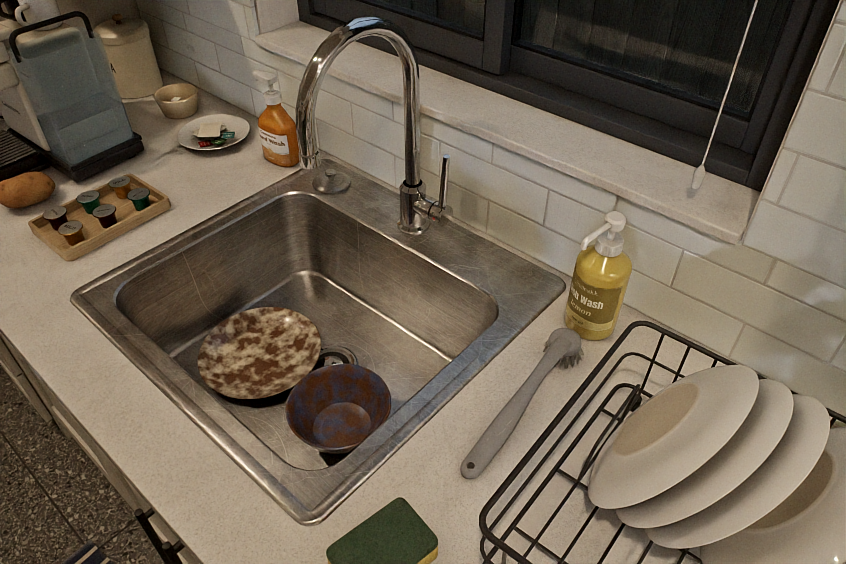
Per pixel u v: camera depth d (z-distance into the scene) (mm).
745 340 801
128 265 965
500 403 779
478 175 972
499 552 641
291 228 1152
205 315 1084
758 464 507
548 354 787
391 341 1084
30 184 1053
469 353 836
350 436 933
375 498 685
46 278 948
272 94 1105
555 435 744
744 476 506
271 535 653
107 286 932
